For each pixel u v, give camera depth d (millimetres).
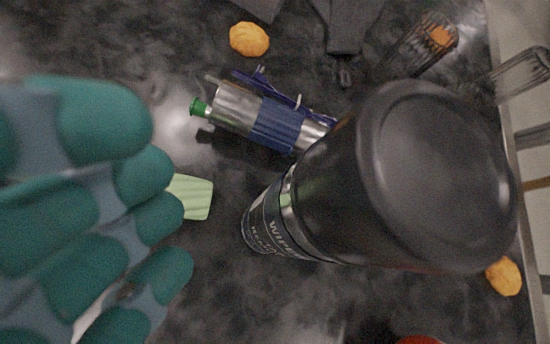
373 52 400
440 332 284
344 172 60
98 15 275
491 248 59
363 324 260
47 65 244
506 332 312
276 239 136
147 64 275
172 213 80
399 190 57
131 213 72
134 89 262
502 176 69
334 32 370
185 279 84
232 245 244
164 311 76
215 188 256
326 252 90
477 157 69
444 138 67
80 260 56
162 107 265
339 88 352
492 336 304
